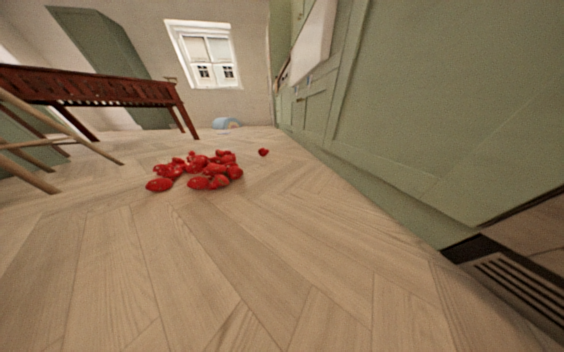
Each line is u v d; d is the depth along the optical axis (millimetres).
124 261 254
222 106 2891
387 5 254
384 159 297
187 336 166
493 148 153
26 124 801
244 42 2293
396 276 221
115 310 190
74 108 2330
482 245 198
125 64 2007
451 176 191
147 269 240
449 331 165
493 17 146
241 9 2050
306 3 1117
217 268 239
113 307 193
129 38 2069
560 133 118
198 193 471
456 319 174
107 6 1851
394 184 280
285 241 286
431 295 198
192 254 264
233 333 168
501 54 144
